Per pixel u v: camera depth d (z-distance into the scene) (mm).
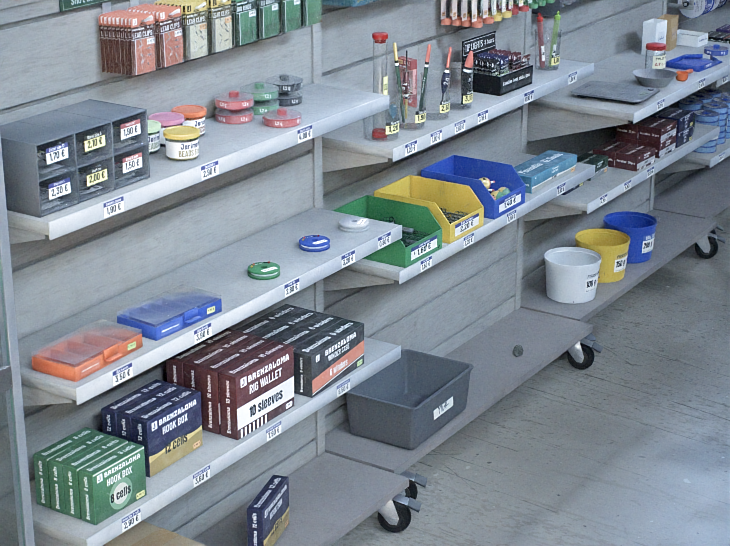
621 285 4829
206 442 3050
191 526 3366
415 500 3647
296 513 3483
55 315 2873
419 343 4179
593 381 4468
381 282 3588
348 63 3627
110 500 2764
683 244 5189
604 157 4754
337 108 3214
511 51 4302
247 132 3038
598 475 3930
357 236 3332
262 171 3357
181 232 3140
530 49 4507
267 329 3342
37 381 2647
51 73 2743
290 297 3520
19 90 2686
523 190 4001
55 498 2781
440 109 3672
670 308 4999
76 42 2781
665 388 4423
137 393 2989
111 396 3054
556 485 3880
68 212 2569
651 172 4834
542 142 4693
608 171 4784
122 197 2655
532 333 4465
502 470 3955
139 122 2699
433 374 4020
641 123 4944
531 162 4206
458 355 4316
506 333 4465
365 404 3791
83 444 2819
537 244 4802
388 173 3874
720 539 3633
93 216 2602
